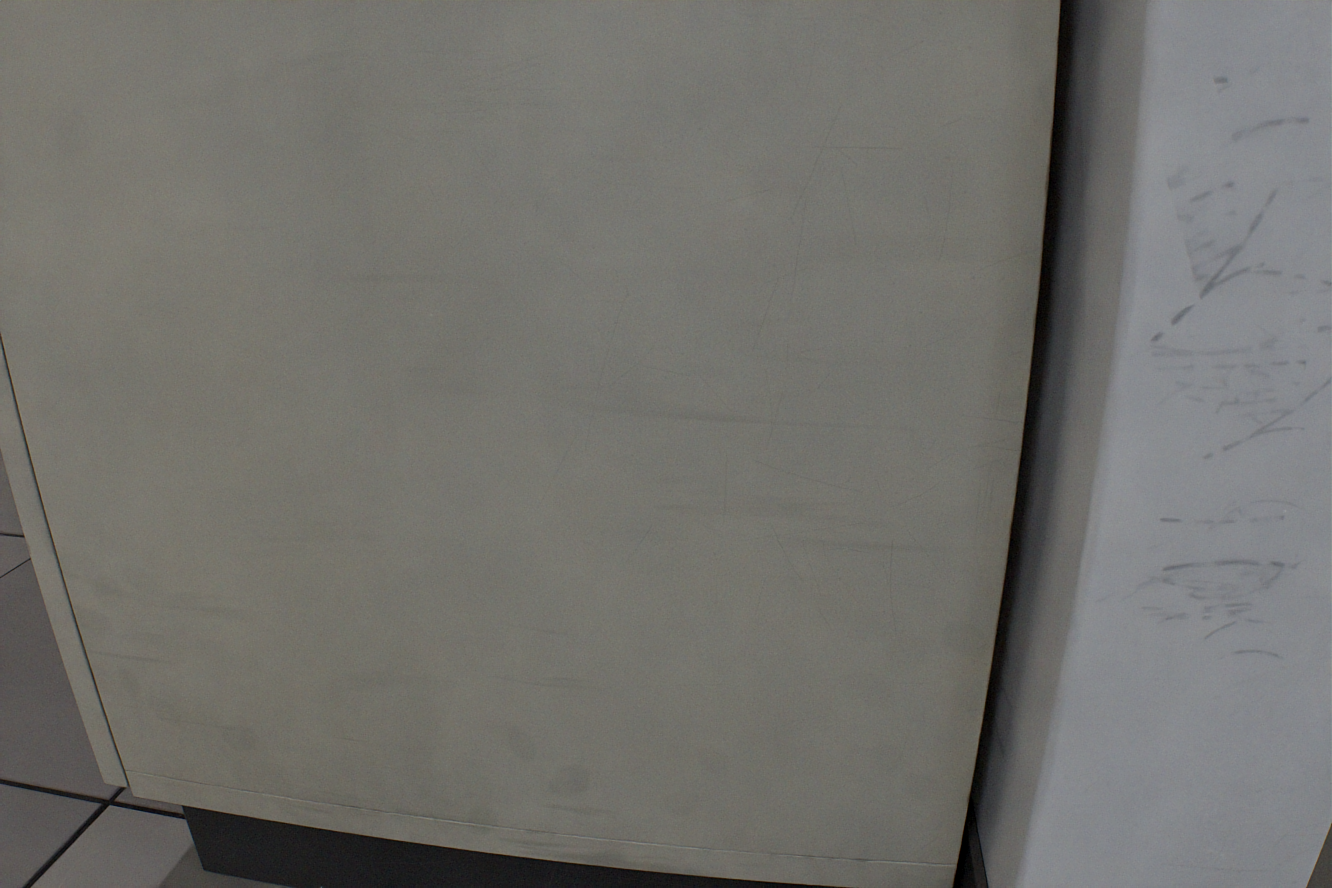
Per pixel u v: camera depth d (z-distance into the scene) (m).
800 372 0.318
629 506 0.346
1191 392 0.262
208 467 0.367
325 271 0.329
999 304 0.300
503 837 0.417
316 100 0.307
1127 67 0.247
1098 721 0.306
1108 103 0.265
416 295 0.328
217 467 0.367
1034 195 0.286
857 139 0.288
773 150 0.293
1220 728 0.301
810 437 0.326
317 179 0.317
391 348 0.337
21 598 0.766
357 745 0.410
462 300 0.326
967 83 0.277
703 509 0.342
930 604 0.343
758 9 0.278
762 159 0.294
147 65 0.310
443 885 0.450
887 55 0.277
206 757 0.429
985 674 0.351
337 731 0.408
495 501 0.353
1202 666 0.293
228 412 0.356
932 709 0.359
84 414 0.367
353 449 0.354
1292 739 0.298
